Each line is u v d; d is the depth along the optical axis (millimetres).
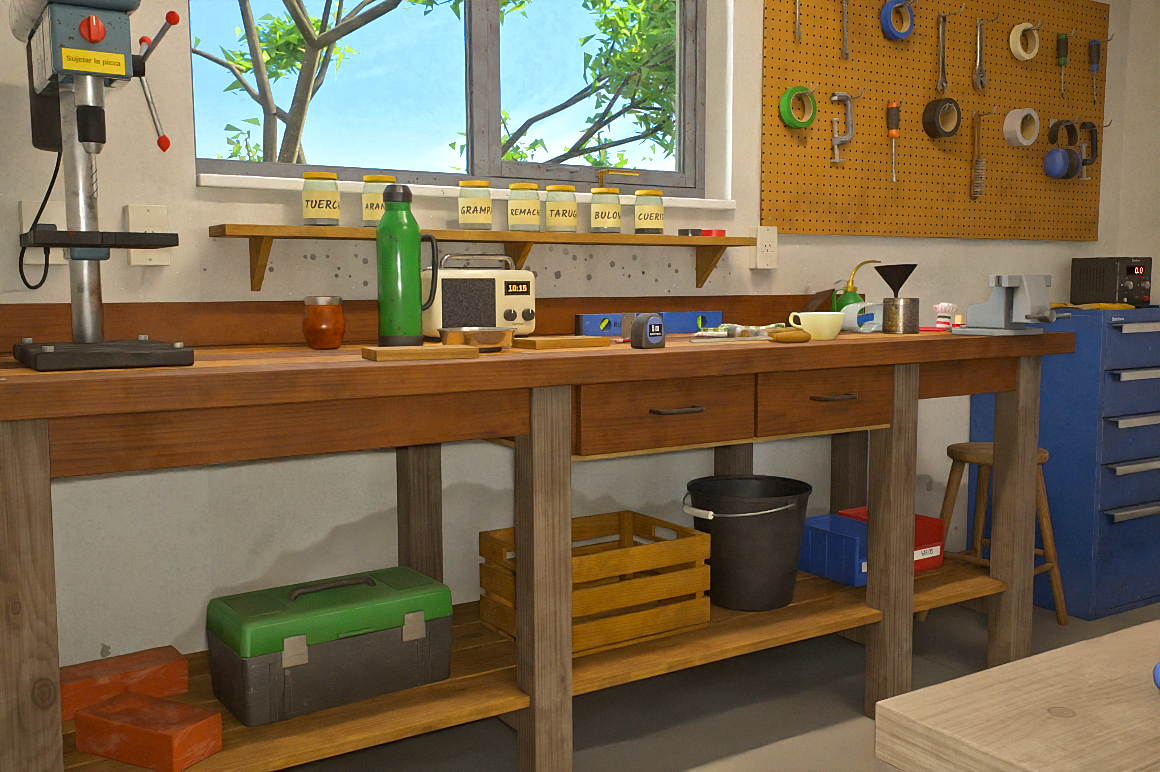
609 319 2577
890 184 3236
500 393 1872
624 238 2605
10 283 2027
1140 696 667
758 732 2438
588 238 2549
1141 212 3839
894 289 2980
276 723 1851
